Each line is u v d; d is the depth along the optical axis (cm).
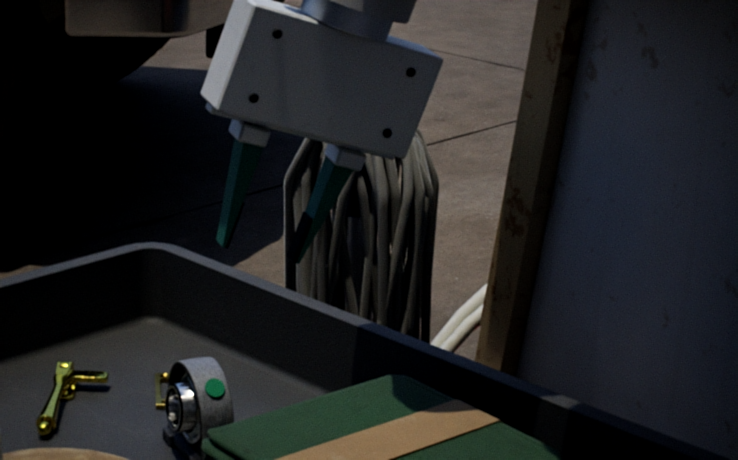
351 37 98.4
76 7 339.4
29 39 524.6
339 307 145.4
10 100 363.6
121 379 119.8
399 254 132.8
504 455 96.6
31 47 524.8
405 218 131.8
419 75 101.4
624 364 125.9
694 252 116.3
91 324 126.9
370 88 100.4
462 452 96.9
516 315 137.4
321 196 103.3
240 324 123.8
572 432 102.1
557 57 126.0
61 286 123.7
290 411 101.6
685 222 116.8
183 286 127.9
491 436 99.1
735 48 109.2
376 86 100.5
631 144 121.6
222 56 97.6
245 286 122.3
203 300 126.4
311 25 97.1
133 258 128.4
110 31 341.3
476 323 159.4
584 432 101.3
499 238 137.2
